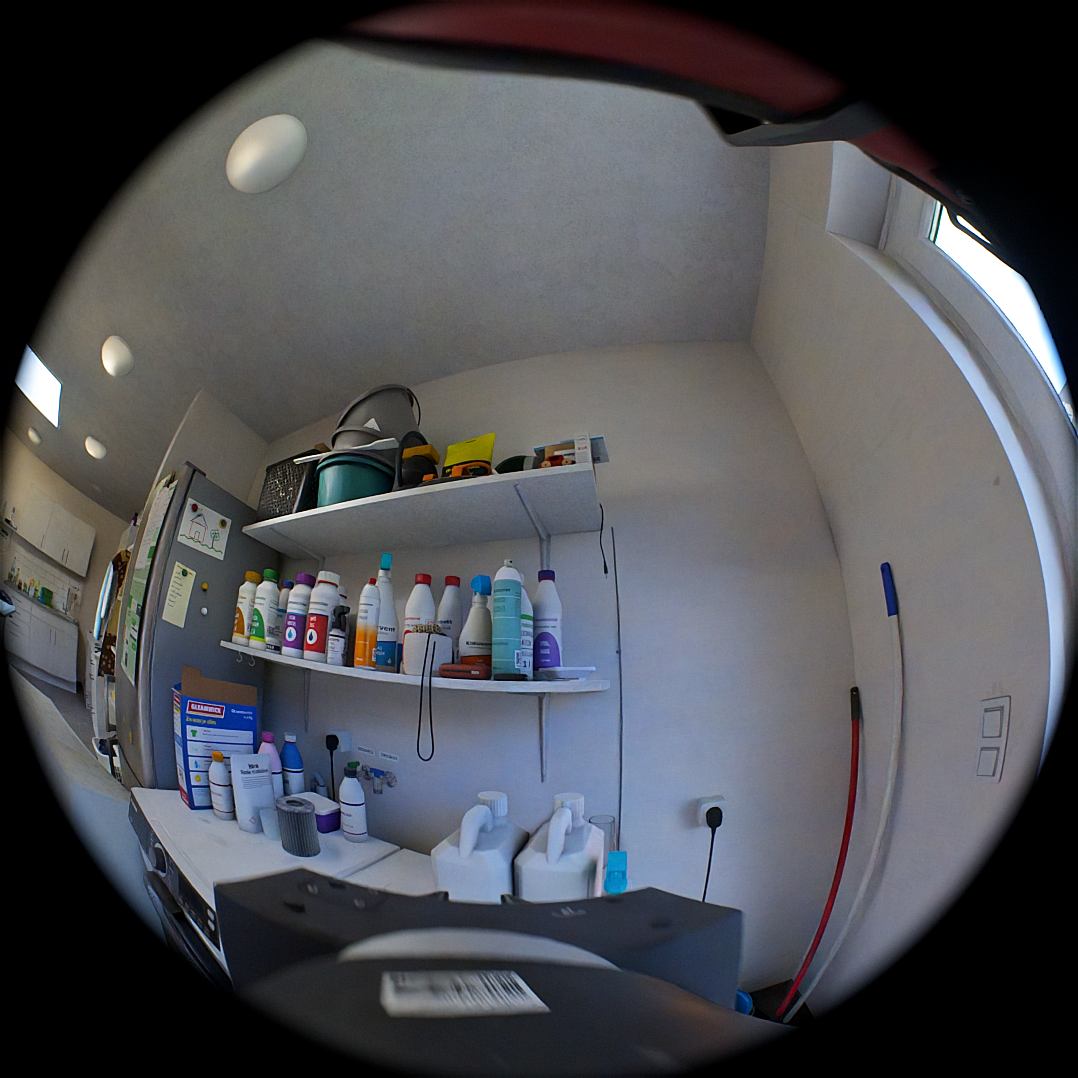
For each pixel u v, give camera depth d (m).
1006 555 0.159
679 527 0.922
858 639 0.643
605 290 1.007
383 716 0.905
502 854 0.391
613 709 0.791
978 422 0.194
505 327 1.169
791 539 0.827
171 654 0.601
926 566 0.389
